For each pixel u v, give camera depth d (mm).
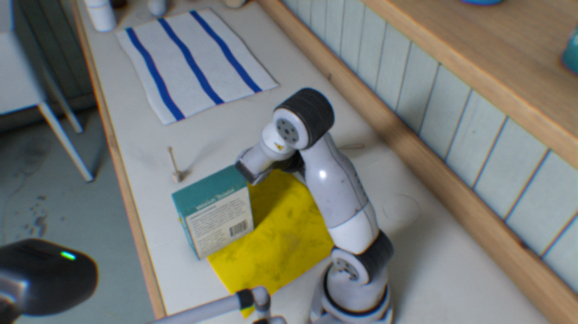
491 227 823
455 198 896
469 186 871
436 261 854
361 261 589
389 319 727
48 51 2297
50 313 337
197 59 1353
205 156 1065
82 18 1554
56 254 363
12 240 1968
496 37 449
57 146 2389
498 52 429
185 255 873
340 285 647
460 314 779
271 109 1185
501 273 834
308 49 1327
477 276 830
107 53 1393
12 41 1573
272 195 975
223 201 785
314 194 561
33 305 325
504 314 778
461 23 470
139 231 914
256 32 1468
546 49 432
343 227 566
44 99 1797
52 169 2269
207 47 1401
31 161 2312
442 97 855
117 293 1780
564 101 375
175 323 472
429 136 938
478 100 768
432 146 940
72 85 2482
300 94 521
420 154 960
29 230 2004
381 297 685
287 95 1227
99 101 1221
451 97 831
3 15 1913
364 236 574
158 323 468
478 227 859
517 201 772
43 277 329
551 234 719
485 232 844
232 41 1421
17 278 323
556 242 714
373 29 997
